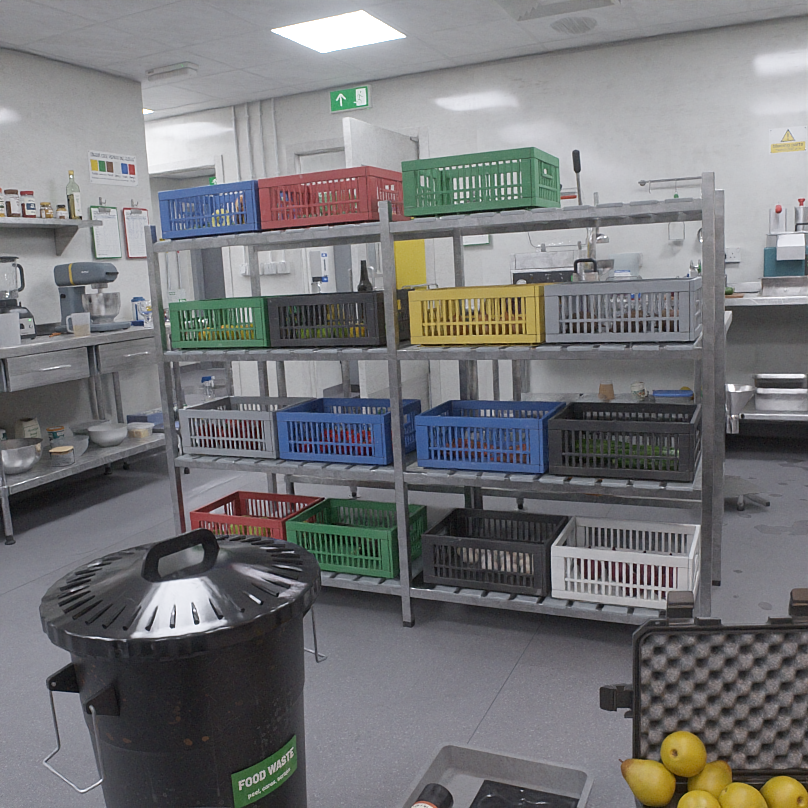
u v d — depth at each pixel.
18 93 4.268
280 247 3.209
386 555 2.566
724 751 1.477
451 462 2.414
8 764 1.884
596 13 4.237
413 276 3.269
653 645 1.475
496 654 2.331
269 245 3.229
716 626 1.445
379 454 2.513
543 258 4.668
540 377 5.389
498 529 3.023
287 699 1.375
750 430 4.882
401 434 2.443
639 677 1.476
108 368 4.084
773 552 2.981
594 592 2.358
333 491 4.208
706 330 2.020
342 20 4.129
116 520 3.887
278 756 1.367
